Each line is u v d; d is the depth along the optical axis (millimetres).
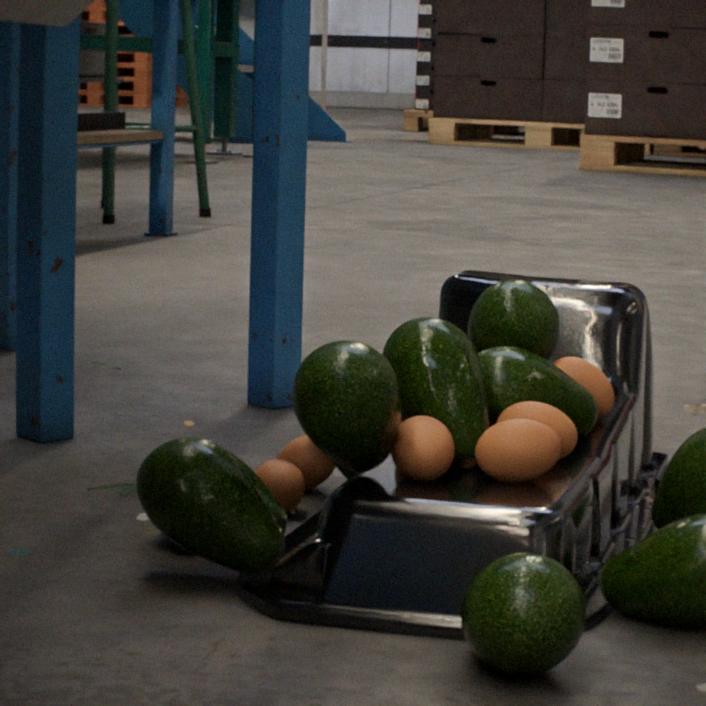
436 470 1182
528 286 1366
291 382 1850
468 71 9622
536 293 1362
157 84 3705
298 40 1796
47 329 1620
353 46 20870
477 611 993
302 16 1796
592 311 1473
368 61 20872
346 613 1135
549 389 1292
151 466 1187
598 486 1254
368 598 1141
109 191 4006
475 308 1374
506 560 1004
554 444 1195
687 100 7256
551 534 1122
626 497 1410
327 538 1156
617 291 1478
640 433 1487
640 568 1112
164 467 1180
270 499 1266
